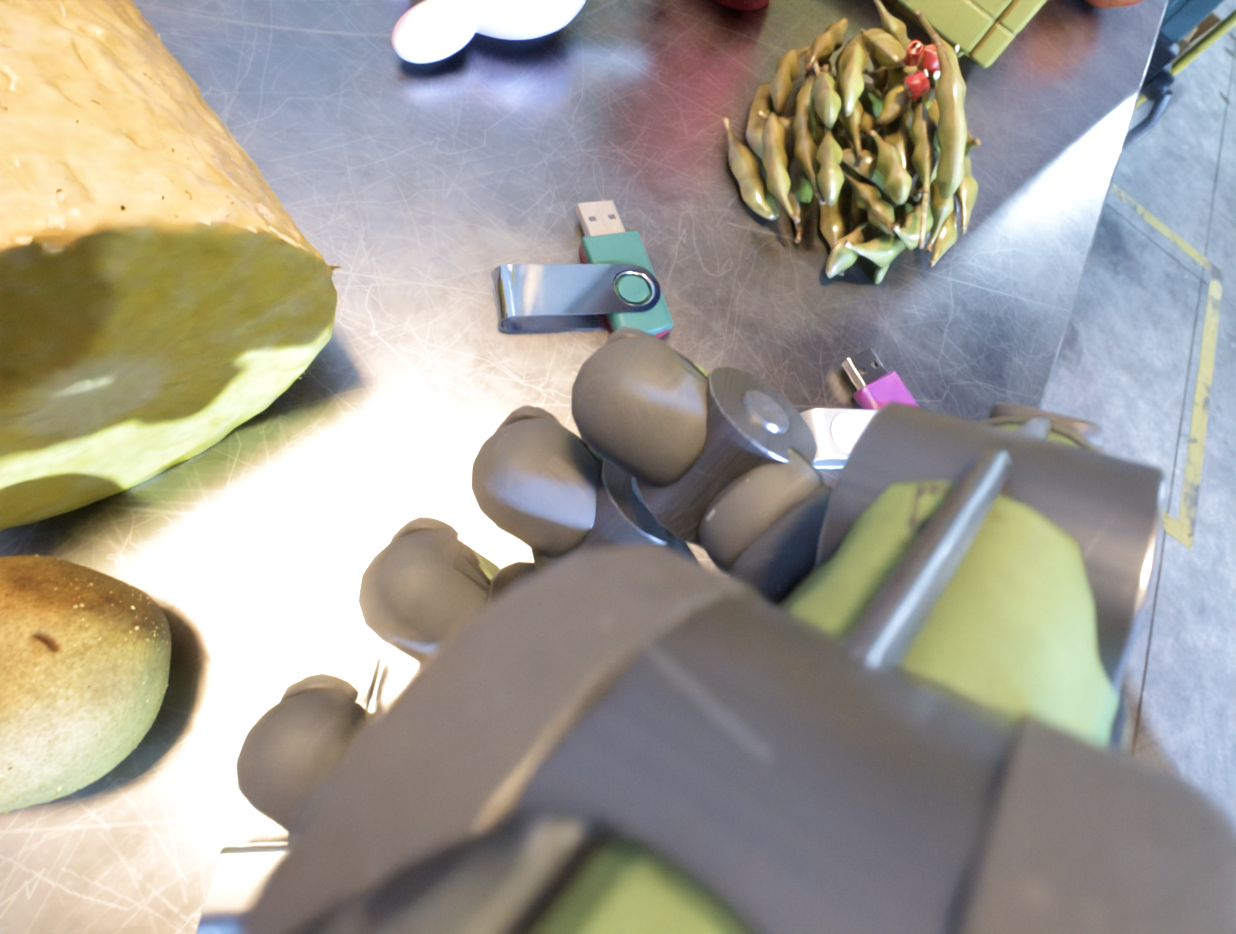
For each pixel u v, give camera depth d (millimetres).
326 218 180
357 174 189
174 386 123
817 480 68
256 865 112
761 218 242
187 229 97
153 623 114
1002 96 343
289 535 147
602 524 79
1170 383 1745
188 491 143
